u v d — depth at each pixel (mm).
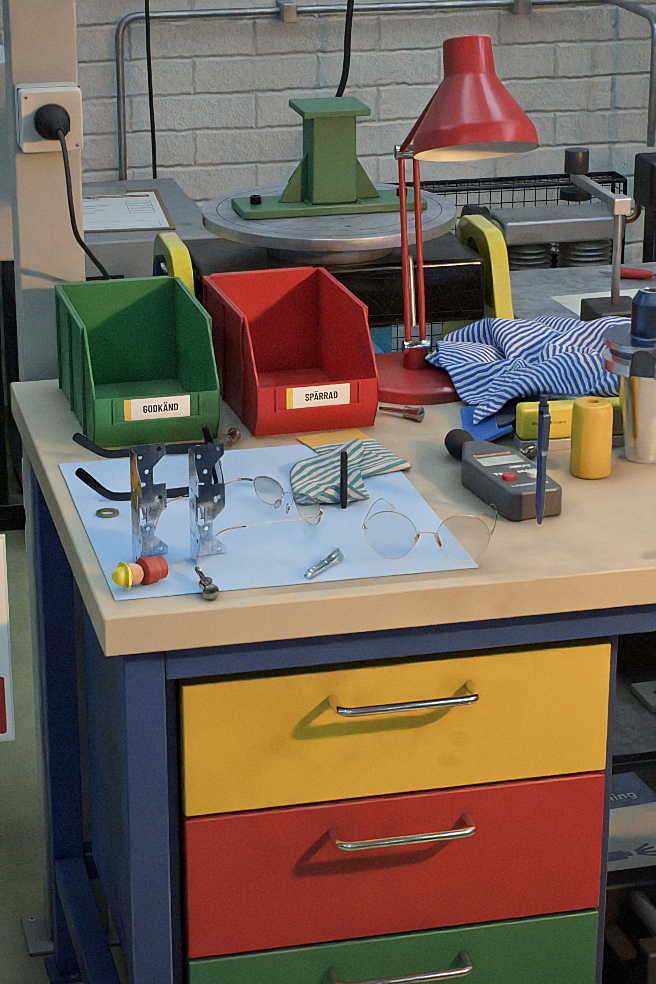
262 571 2304
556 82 5085
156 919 2343
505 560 2335
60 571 2918
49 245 2865
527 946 2484
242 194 3252
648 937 2717
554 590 2302
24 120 2755
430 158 2607
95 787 2920
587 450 2541
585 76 5096
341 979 2443
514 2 4960
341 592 2258
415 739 2369
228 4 4862
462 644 2323
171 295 2847
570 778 2428
